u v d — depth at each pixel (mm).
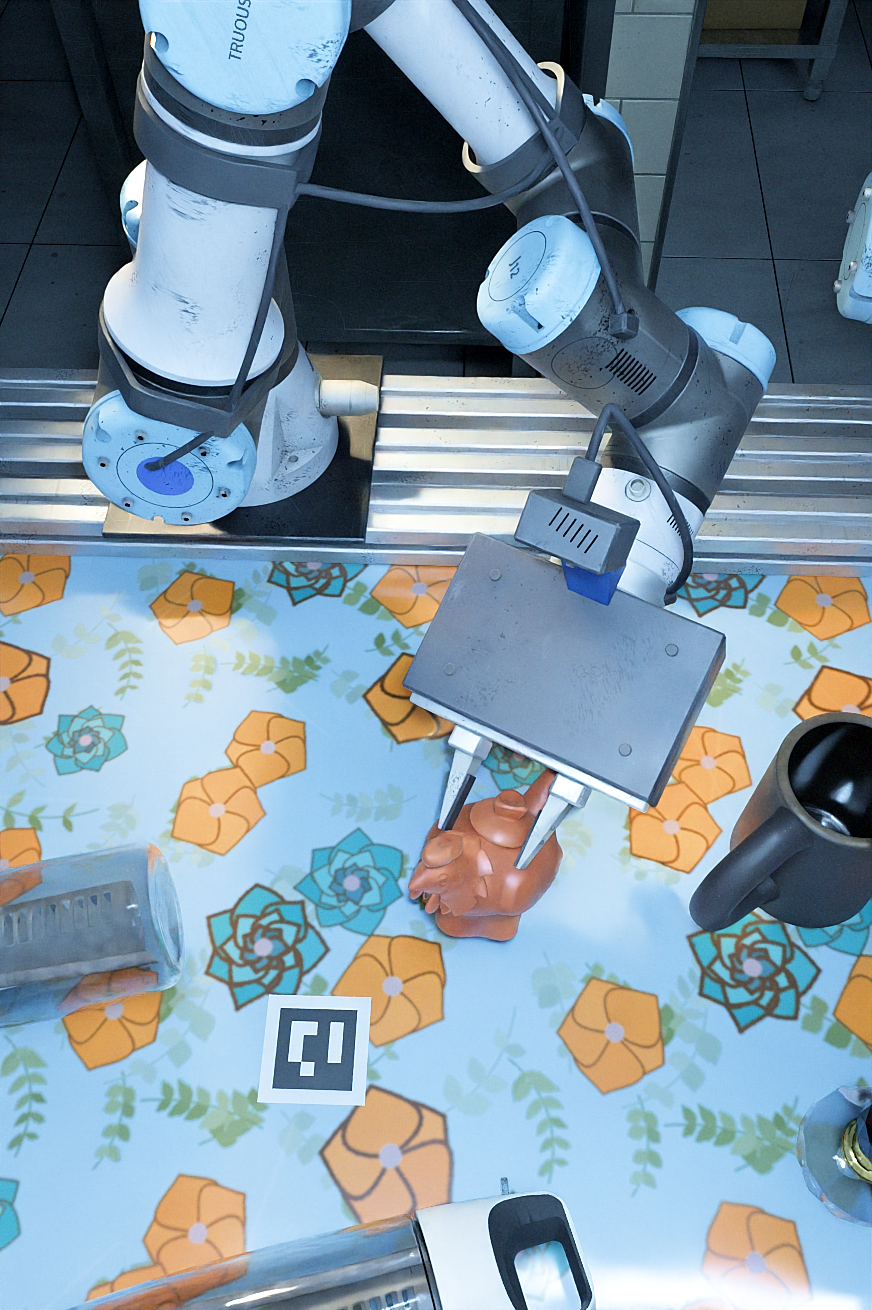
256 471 760
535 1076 618
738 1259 568
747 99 2576
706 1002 638
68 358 2150
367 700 750
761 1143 597
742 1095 610
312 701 751
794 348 2127
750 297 2208
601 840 693
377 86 1555
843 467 801
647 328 537
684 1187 586
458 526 778
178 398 551
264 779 720
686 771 717
